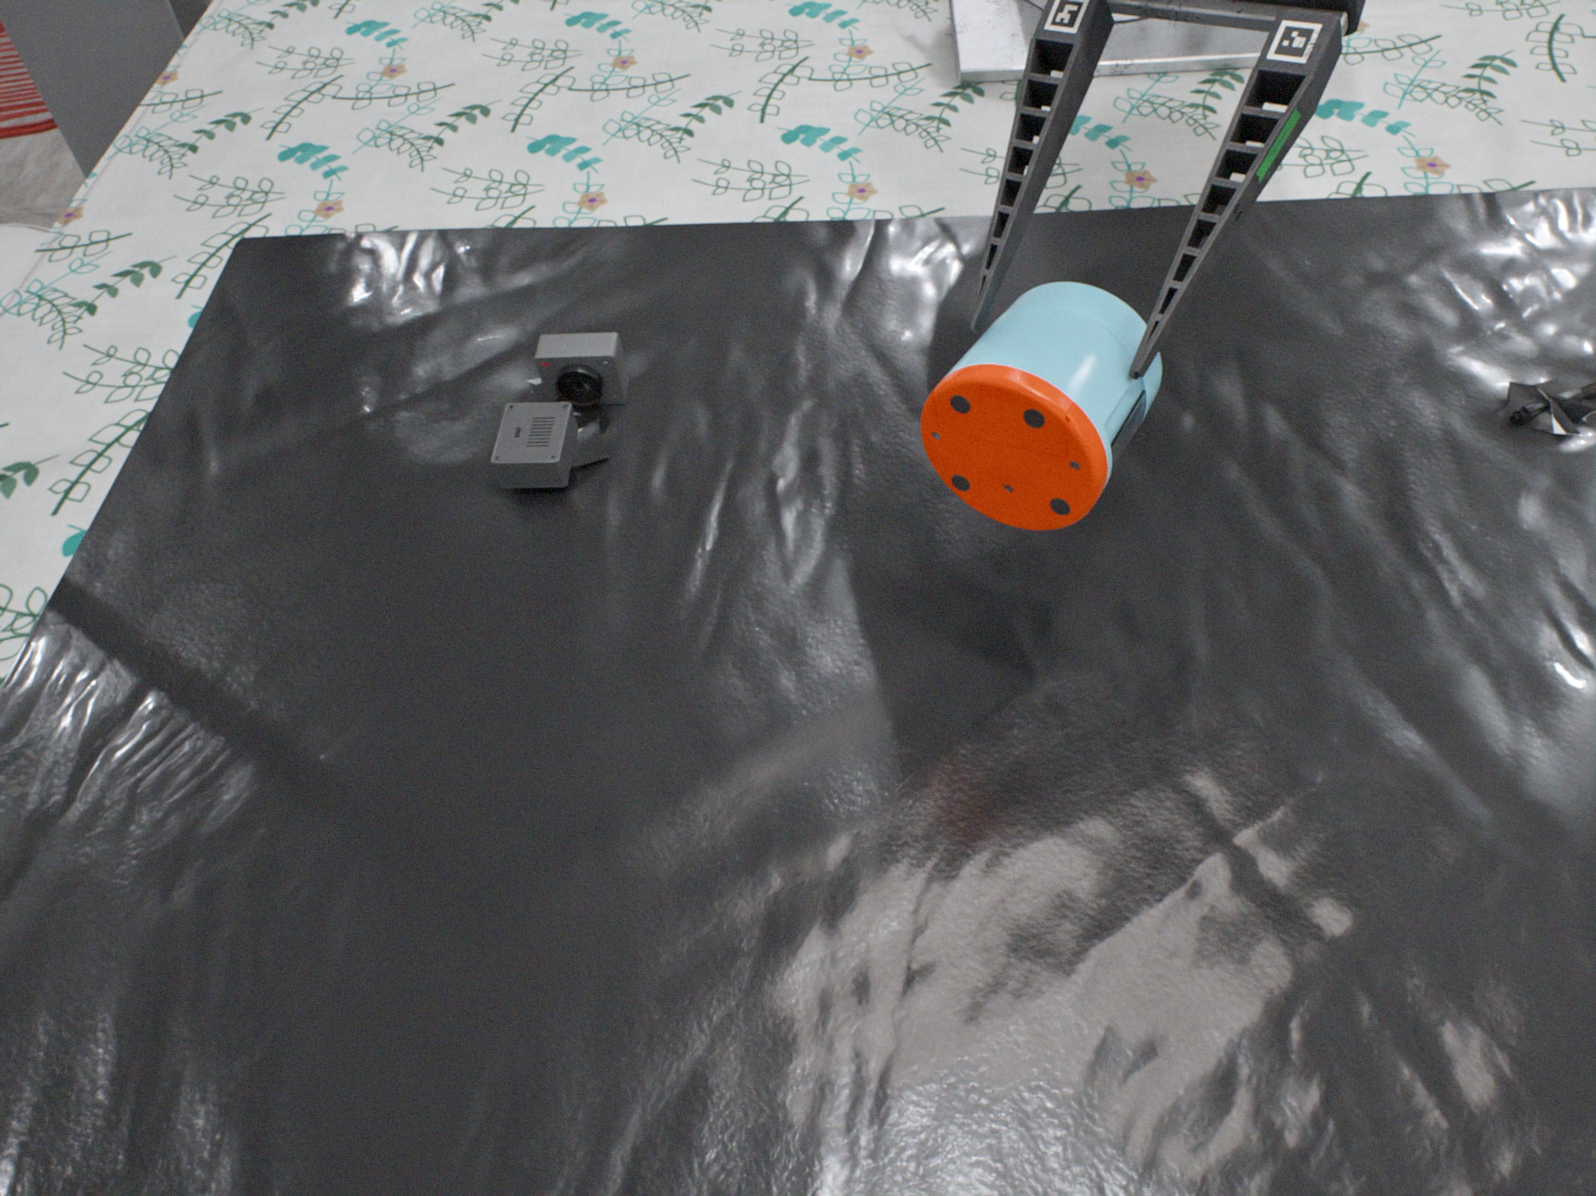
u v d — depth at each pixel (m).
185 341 0.763
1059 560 0.603
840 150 0.861
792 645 0.580
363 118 0.930
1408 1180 0.417
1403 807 0.506
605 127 0.901
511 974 0.483
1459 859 0.490
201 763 0.557
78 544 0.654
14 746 0.570
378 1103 0.454
